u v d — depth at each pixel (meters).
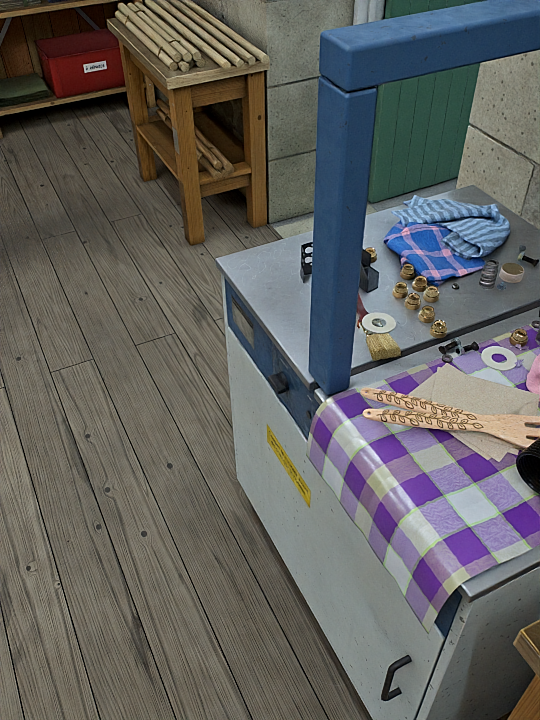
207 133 3.150
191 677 1.647
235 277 1.356
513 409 1.060
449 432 1.044
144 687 1.632
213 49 2.675
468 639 0.971
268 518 1.733
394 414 1.016
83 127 3.912
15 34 3.893
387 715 1.348
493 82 1.582
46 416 2.278
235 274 1.364
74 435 2.215
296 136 2.892
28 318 2.658
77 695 1.621
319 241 0.951
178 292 2.762
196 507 2.004
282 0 2.500
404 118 3.004
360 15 2.645
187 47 2.526
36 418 2.273
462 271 1.346
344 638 1.452
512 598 0.940
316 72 2.744
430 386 1.095
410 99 2.954
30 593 1.814
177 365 2.448
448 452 1.023
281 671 1.654
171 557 1.885
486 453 1.014
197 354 2.489
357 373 1.157
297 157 2.961
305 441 1.274
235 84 2.652
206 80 2.533
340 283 0.955
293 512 1.503
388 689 1.178
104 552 1.900
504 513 0.943
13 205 3.288
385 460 1.005
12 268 2.905
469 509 0.947
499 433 1.013
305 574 1.576
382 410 1.019
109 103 4.154
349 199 0.865
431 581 0.903
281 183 3.010
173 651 1.694
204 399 2.323
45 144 3.762
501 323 1.239
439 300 1.291
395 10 2.649
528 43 0.836
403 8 2.661
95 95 3.909
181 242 3.028
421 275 1.334
